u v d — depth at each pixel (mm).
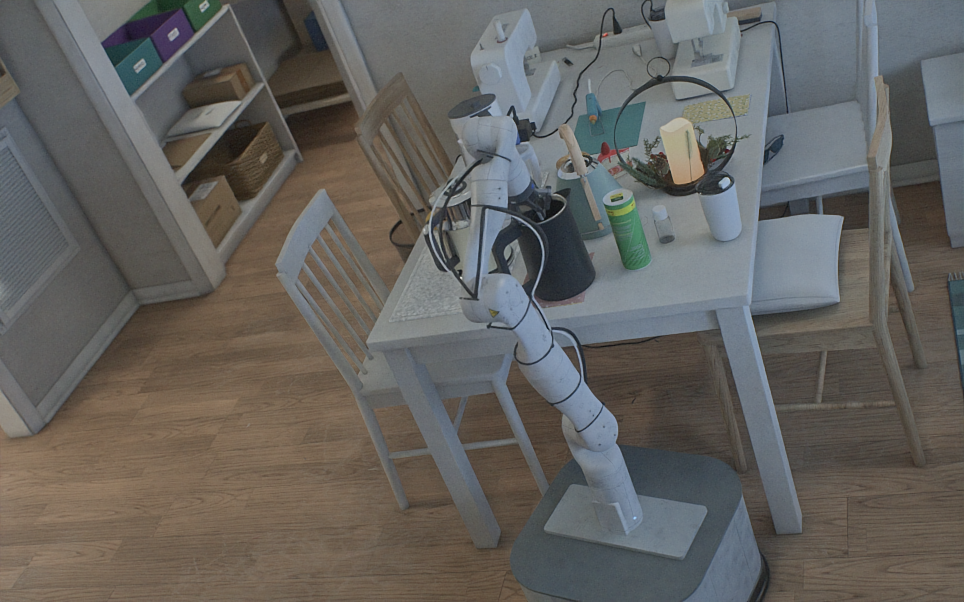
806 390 3141
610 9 3600
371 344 2671
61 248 4624
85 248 4772
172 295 4937
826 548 2676
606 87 3410
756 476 2939
